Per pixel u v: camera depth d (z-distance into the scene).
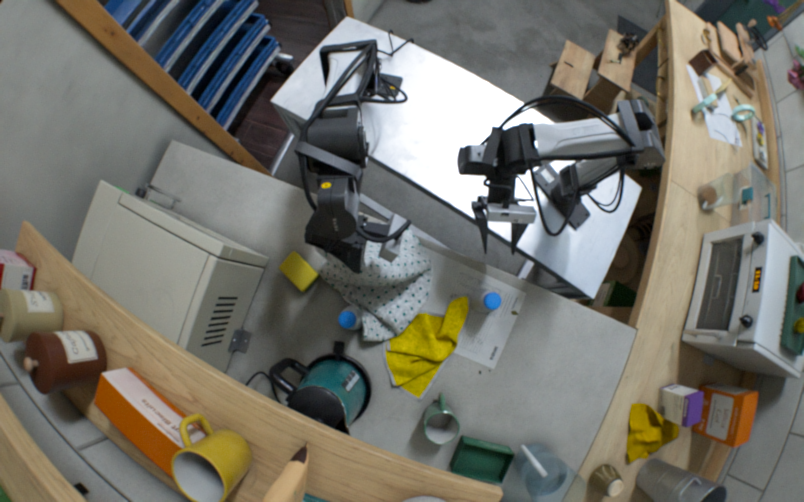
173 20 1.025
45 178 0.513
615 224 0.891
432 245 0.860
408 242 0.835
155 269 0.598
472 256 1.763
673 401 0.737
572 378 0.820
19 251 0.437
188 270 0.598
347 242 0.537
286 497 0.278
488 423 0.809
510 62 1.899
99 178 0.700
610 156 0.479
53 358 0.298
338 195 0.417
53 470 0.113
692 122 0.910
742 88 0.932
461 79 0.940
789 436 0.482
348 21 0.969
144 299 0.591
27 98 0.370
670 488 0.614
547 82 1.885
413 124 0.922
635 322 0.843
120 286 0.594
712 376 0.811
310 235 0.530
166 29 1.020
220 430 0.396
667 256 0.856
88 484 0.280
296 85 0.940
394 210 1.790
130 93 0.683
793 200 0.733
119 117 0.685
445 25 1.932
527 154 0.543
